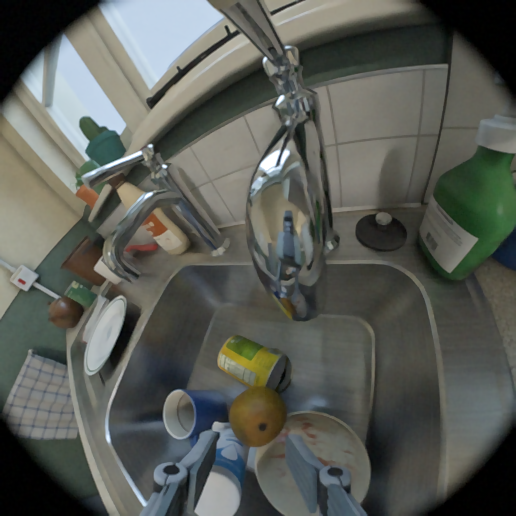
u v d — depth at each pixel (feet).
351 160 0.509
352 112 0.371
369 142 0.429
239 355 0.741
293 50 0.174
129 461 0.303
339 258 0.559
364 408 0.524
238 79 0.380
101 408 0.464
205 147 0.618
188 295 1.063
